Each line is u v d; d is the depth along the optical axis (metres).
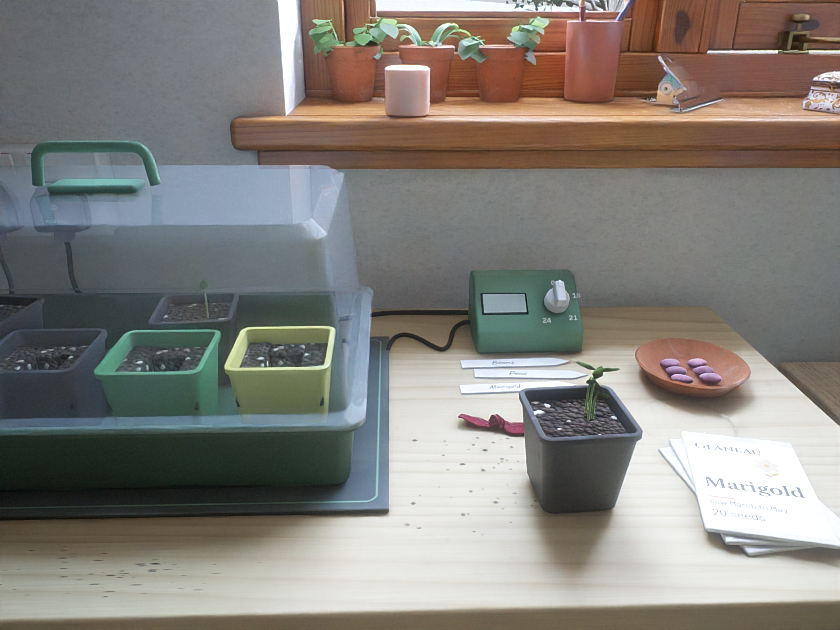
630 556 0.411
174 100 0.683
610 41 0.769
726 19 0.847
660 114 0.707
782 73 0.857
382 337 0.678
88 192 0.475
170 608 0.373
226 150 0.704
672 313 0.746
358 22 0.833
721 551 0.415
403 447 0.513
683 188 0.736
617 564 0.405
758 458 0.487
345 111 0.717
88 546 0.416
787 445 0.502
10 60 0.664
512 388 0.592
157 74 0.673
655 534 0.428
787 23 0.852
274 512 0.441
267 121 0.662
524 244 0.754
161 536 0.425
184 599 0.379
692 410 0.563
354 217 0.736
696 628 0.384
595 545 0.419
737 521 0.426
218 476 0.454
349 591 0.385
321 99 0.817
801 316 0.800
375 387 0.587
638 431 0.420
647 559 0.409
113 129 0.692
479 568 0.401
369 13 0.830
